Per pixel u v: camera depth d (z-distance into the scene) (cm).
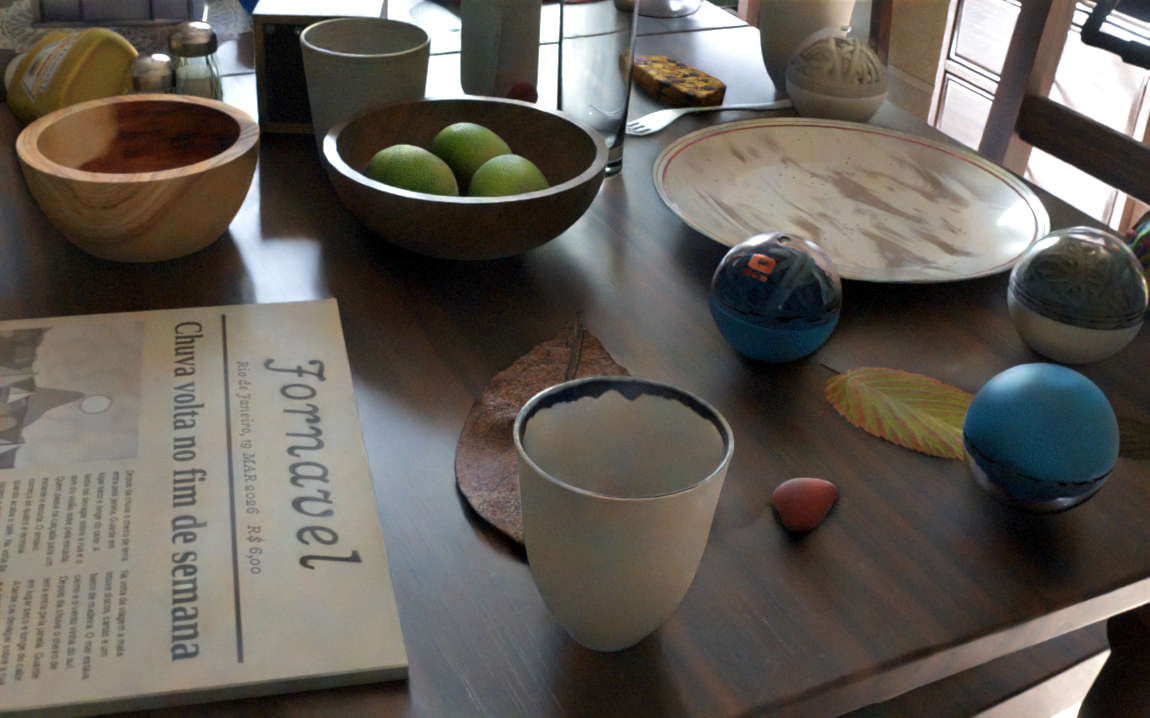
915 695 94.1
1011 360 73.6
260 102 94.6
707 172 91.0
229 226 82.3
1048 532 60.3
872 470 63.7
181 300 74.0
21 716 46.7
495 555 56.8
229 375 66.2
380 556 55.0
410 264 79.3
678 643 52.7
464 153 82.2
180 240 76.5
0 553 53.6
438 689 49.8
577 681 50.6
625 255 81.9
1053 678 96.7
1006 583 57.0
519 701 49.5
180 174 73.4
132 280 75.7
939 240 85.2
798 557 57.8
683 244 83.7
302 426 62.8
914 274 79.0
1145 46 56.5
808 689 51.0
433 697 49.5
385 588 53.3
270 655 49.7
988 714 93.8
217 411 63.4
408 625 52.7
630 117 102.4
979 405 59.8
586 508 45.9
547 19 123.2
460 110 87.0
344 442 61.8
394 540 57.2
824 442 65.6
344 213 84.8
